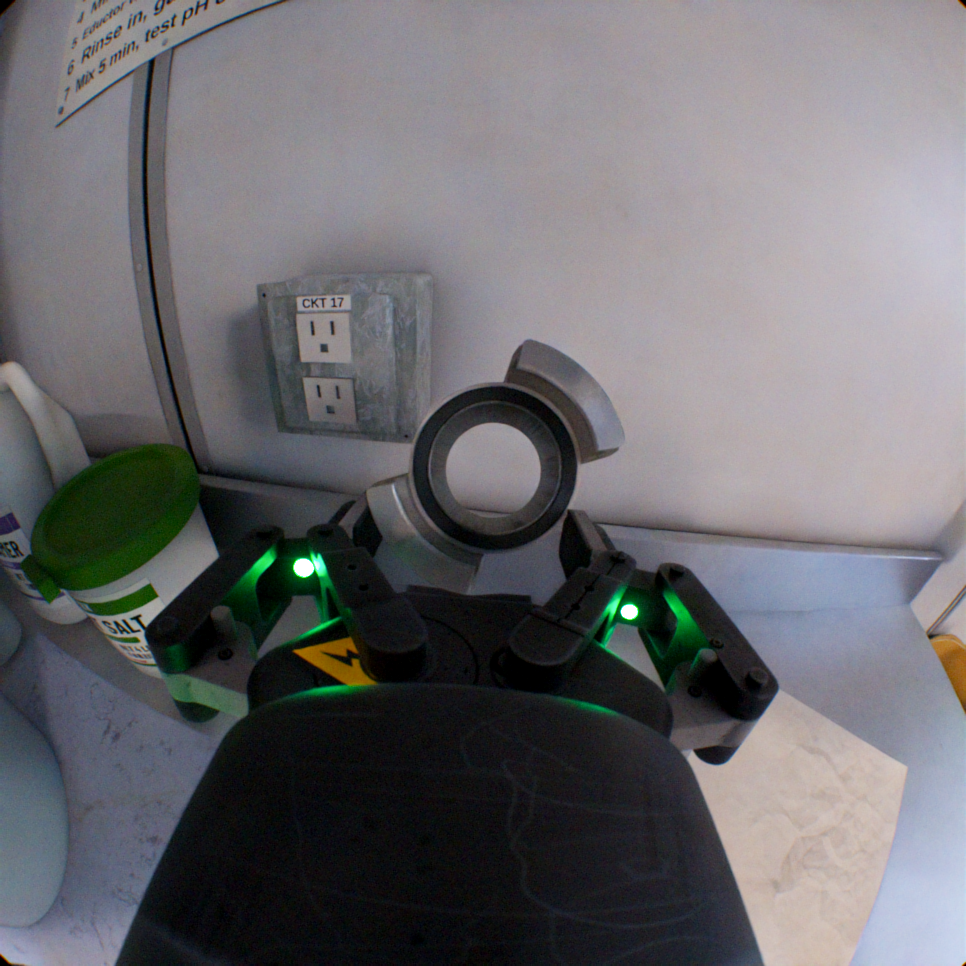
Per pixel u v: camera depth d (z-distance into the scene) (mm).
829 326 215
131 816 141
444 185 203
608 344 254
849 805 167
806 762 212
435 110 174
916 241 151
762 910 120
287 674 62
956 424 223
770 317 223
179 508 218
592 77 151
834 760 206
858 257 178
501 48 145
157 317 259
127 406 317
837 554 302
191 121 163
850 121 119
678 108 154
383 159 194
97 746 172
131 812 144
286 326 204
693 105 150
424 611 87
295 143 185
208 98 153
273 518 341
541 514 157
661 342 247
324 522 335
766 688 64
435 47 146
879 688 254
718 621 88
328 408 233
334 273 241
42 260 211
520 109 170
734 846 168
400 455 321
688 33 117
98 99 123
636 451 298
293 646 69
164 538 204
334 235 225
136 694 225
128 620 197
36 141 122
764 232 190
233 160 188
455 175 199
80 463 262
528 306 245
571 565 142
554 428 156
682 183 184
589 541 130
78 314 254
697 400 267
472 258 230
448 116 176
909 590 326
